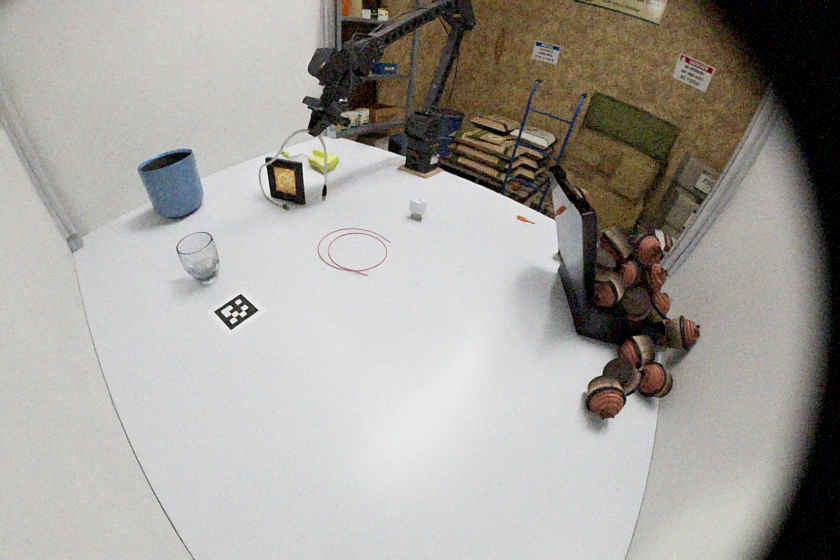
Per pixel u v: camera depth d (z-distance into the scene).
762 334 0.185
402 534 0.286
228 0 0.597
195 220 0.726
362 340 0.471
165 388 0.405
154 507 0.275
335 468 0.340
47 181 0.533
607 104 1.759
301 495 0.317
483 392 0.407
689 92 1.330
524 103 2.661
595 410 0.349
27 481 0.123
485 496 0.310
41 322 0.281
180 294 0.539
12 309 0.220
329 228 0.684
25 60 0.347
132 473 0.288
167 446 0.346
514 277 0.579
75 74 0.459
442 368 0.436
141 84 0.602
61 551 0.110
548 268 0.605
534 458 0.336
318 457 0.349
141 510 0.244
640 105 1.761
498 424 0.373
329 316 0.504
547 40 2.038
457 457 0.346
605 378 0.357
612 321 0.421
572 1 1.601
